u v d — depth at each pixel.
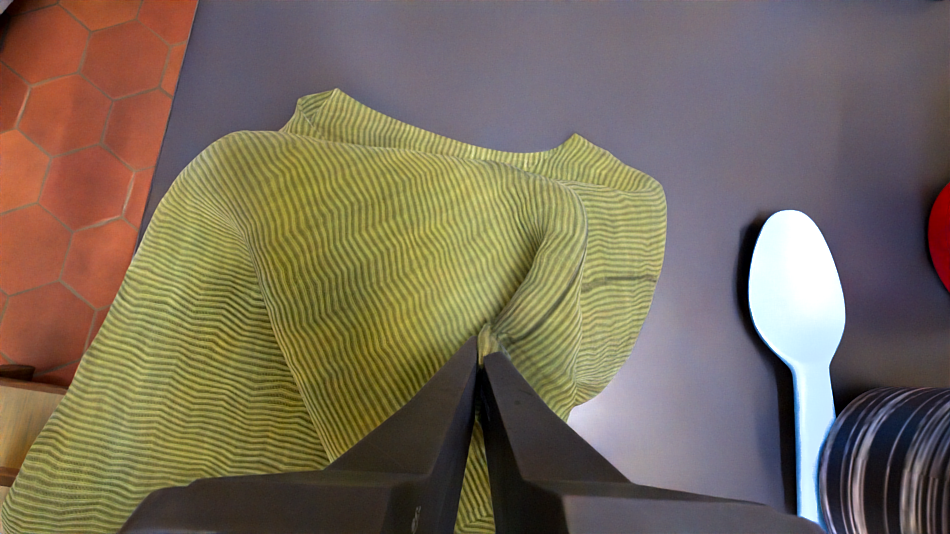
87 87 0.928
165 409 0.129
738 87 0.177
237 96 0.162
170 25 0.960
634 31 0.177
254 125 0.161
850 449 0.141
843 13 0.186
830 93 0.180
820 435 0.150
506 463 0.082
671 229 0.167
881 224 0.174
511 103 0.169
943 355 0.168
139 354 0.128
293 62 0.165
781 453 0.158
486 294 0.127
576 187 0.143
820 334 0.159
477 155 0.164
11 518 0.119
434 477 0.073
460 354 0.111
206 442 0.134
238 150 0.122
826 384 0.152
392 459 0.073
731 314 0.164
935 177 0.178
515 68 0.171
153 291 0.130
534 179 0.127
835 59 0.182
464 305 0.128
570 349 0.113
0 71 0.919
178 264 0.132
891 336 0.168
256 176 0.117
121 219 0.897
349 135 0.155
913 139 0.180
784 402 0.161
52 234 0.883
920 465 0.122
